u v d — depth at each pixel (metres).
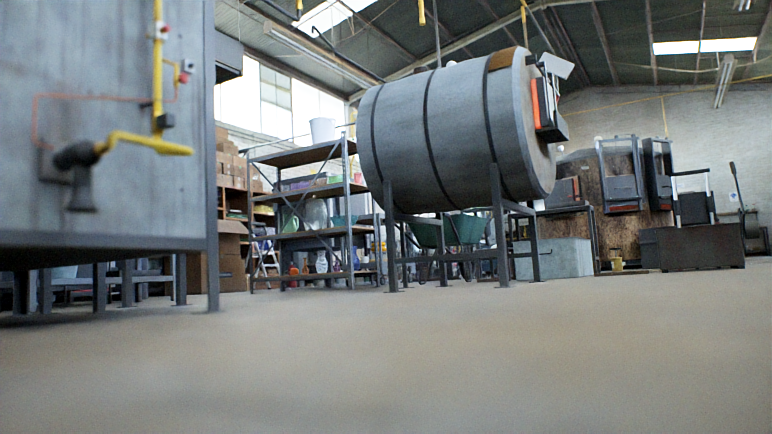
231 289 7.512
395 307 1.468
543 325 0.776
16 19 1.314
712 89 15.098
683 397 0.319
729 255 3.290
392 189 3.018
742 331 0.577
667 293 1.322
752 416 0.271
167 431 0.315
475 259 3.404
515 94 2.563
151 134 1.562
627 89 16.296
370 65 12.372
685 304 0.970
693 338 0.552
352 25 9.886
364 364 0.524
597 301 1.203
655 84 15.178
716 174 14.896
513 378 0.411
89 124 1.461
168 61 1.625
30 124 1.319
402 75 12.862
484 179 2.755
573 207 4.596
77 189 1.287
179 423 0.332
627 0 10.905
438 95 2.795
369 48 11.653
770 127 14.307
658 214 6.242
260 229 8.815
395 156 2.898
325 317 1.233
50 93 1.373
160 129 1.558
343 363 0.538
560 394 0.349
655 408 0.300
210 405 0.391
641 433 0.258
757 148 14.427
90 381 0.509
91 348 0.821
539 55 14.001
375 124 2.961
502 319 0.913
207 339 0.867
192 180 1.763
